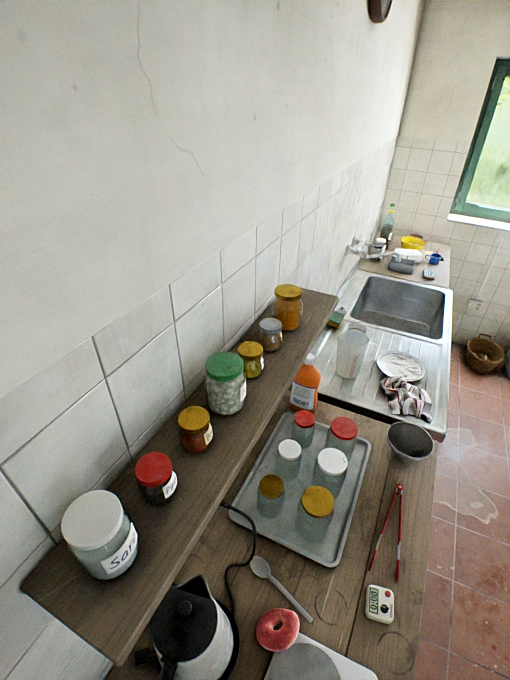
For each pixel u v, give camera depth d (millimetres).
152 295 501
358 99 1228
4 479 357
